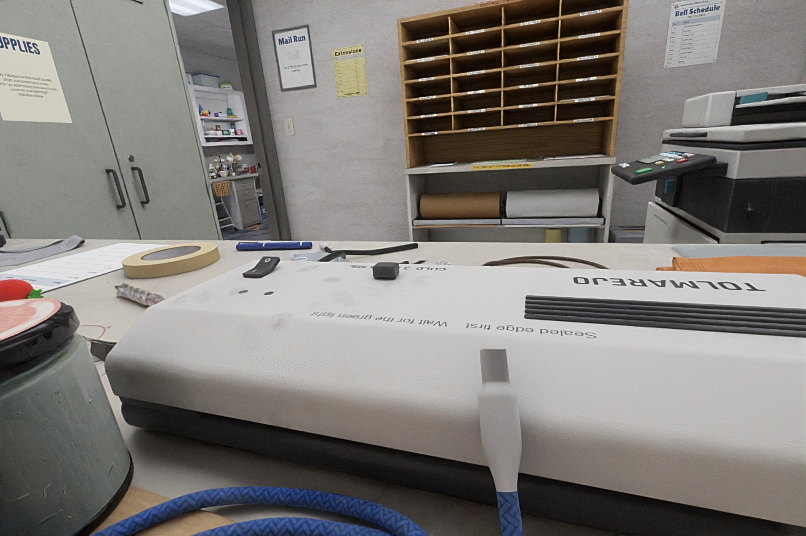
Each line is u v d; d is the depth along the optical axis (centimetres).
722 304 18.4
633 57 194.4
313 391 17.3
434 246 58.9
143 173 140.8
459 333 17.7
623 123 204.6
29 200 109.4
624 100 201.3
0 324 15.1
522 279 23.6
